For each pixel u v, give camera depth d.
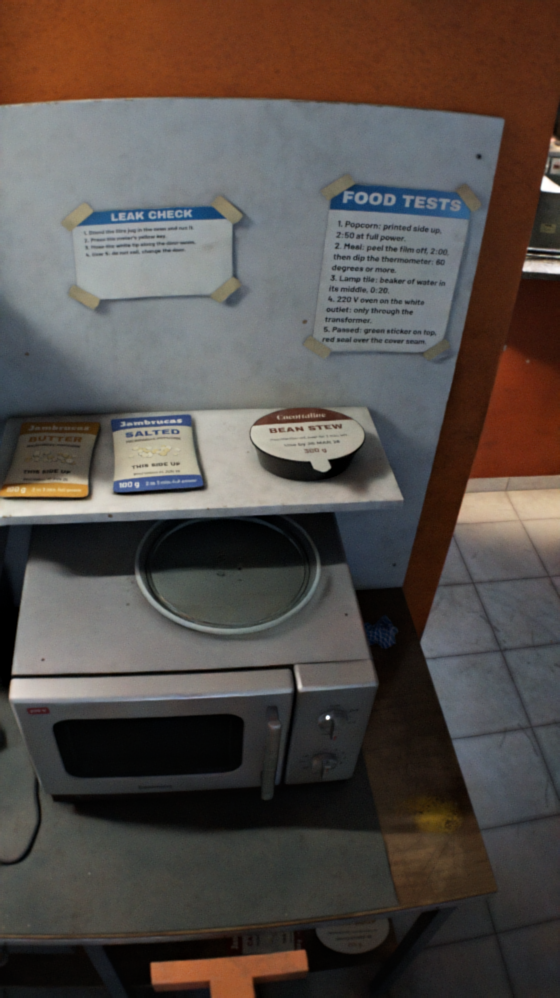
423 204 1.036
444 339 1.188
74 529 1.169
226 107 0.912
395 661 1.421
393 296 1.129
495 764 2.199
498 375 2.819
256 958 0.951
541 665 2.503
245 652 1.015
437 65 0.919
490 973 1.690
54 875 1.044
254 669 1.002
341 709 1.020
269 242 1.048
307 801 1.184
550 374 2.848
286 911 1.035
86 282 1.042
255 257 1.060
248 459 1.128
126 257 1.028
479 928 1.791
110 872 1.059
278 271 1.080
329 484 1.097
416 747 1.278
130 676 0.971
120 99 0.887
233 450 1.142
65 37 0.830
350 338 1.167
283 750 1.074
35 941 0.968
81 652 0.991
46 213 0.968
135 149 0.931
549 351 2.777
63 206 0.966
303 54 0.892
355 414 1.237
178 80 0.893
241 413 1.216
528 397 2.907
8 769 1.176
